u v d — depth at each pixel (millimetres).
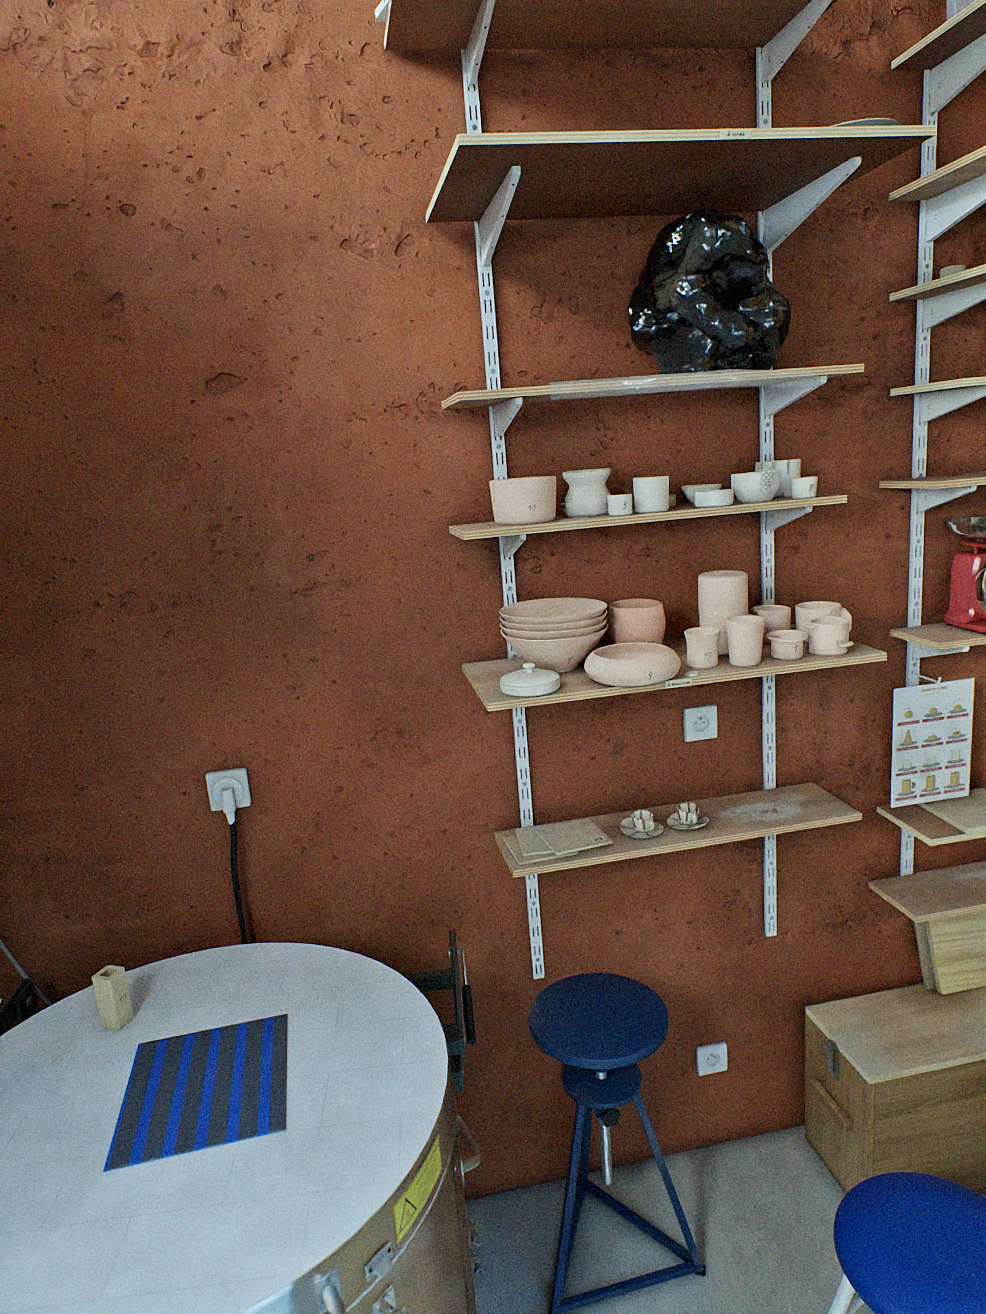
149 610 1730
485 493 1804
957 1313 1312
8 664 1704
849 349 1881
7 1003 1665
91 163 1552
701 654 1652
